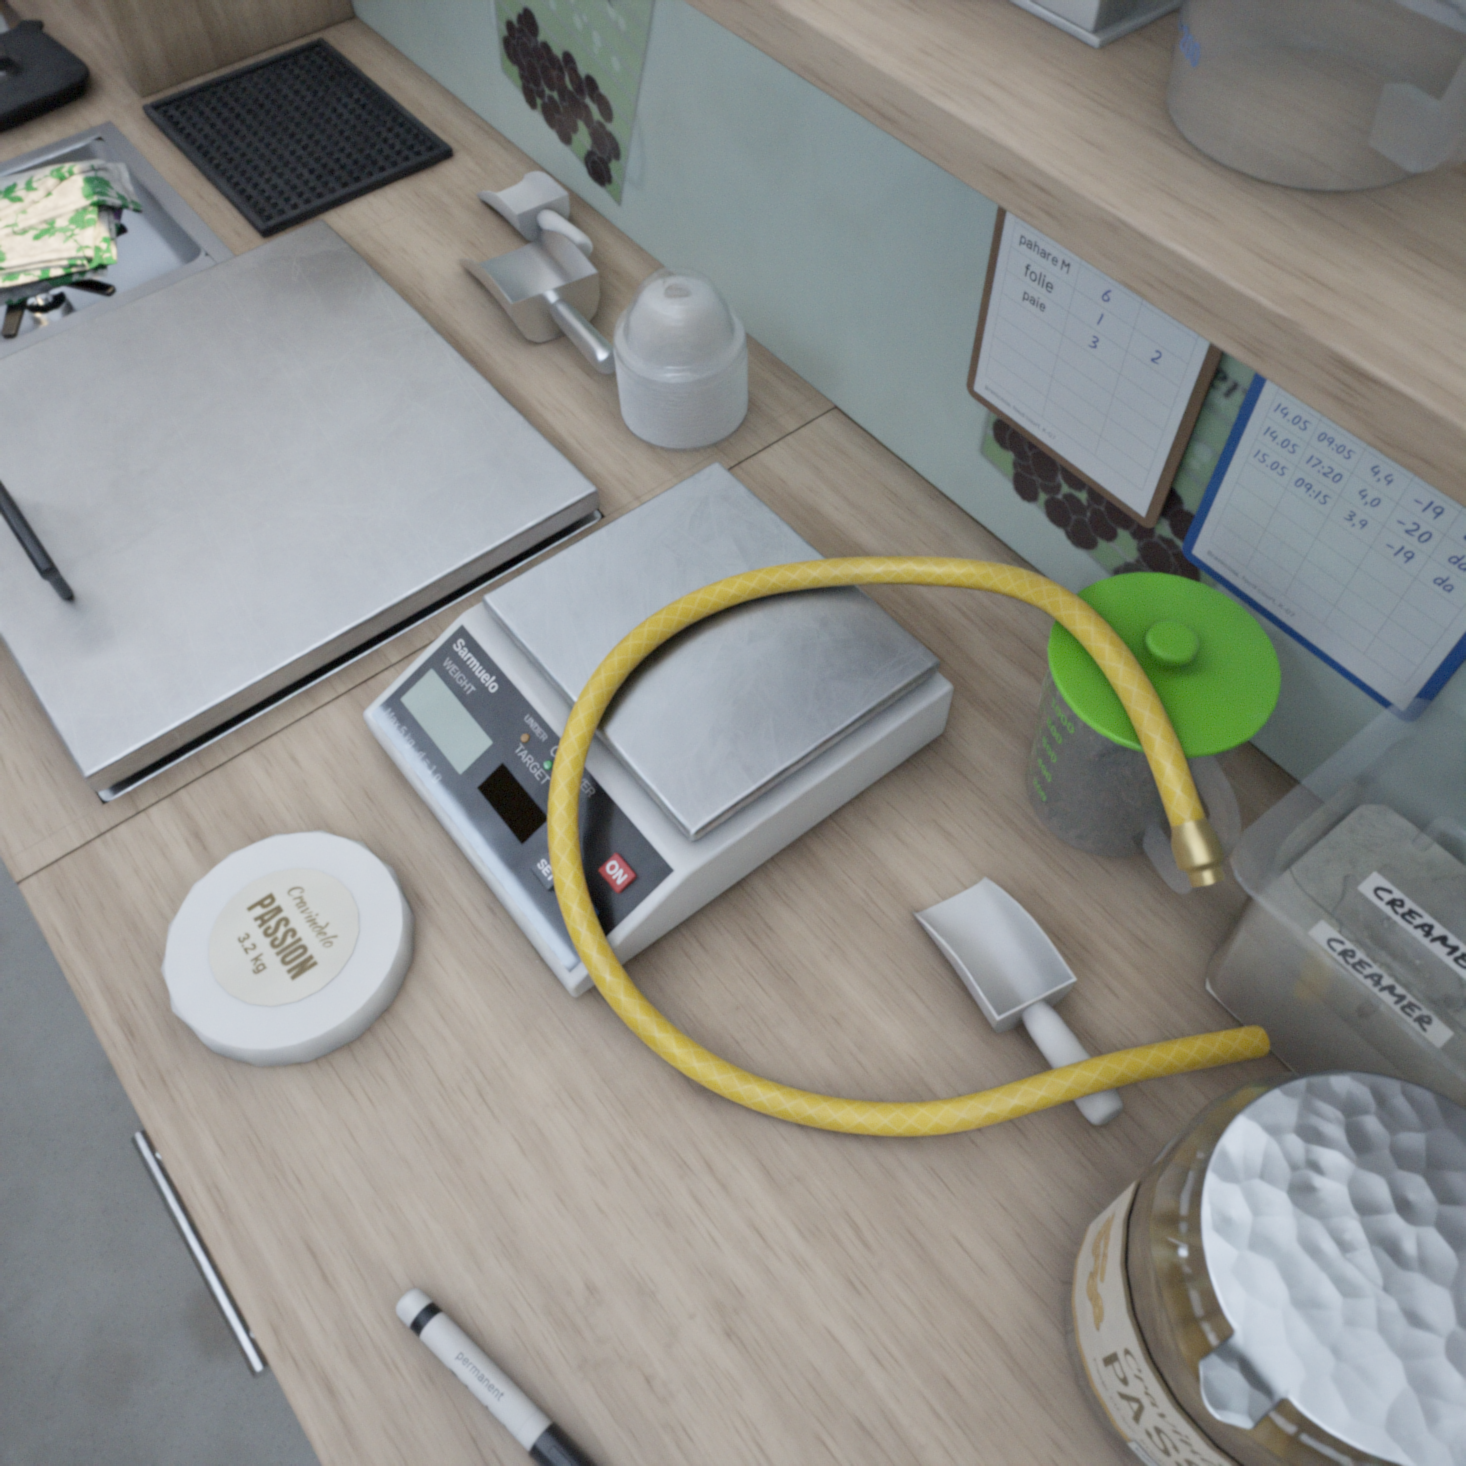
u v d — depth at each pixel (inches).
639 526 31.66
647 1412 23.66
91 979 28.66
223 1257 25.30
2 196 43.31
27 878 30.14
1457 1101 23.44
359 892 28.81
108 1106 62.70
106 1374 56.03
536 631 29.85
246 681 31.80
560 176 45.22
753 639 29.62
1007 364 30.78
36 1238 59.27
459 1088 27.13
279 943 28.11
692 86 35.71
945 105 18.06
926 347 33.58
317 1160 26.33
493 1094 27.05
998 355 30.87
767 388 39.24
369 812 30.98
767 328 39.52
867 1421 23.52
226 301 40.16
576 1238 25.40
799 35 19.70
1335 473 24.74
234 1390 55.59
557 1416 23.64
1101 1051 27.37
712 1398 23.77
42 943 67.66
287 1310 24.73
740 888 29.68
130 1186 60.53
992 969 28.40
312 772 31.65
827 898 29.50
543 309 39.55
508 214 42.96
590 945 26.48
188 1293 57.84
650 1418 23.60
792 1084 27.07
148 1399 55.45
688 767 27.68
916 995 28.14
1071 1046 26.10
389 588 33.42
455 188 45.35
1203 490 28.33
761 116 33.90
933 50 18.84
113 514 35.07
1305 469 25.28
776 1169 26.09
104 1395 55.56
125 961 28.89
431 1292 24.88
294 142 46.78
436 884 29.86
